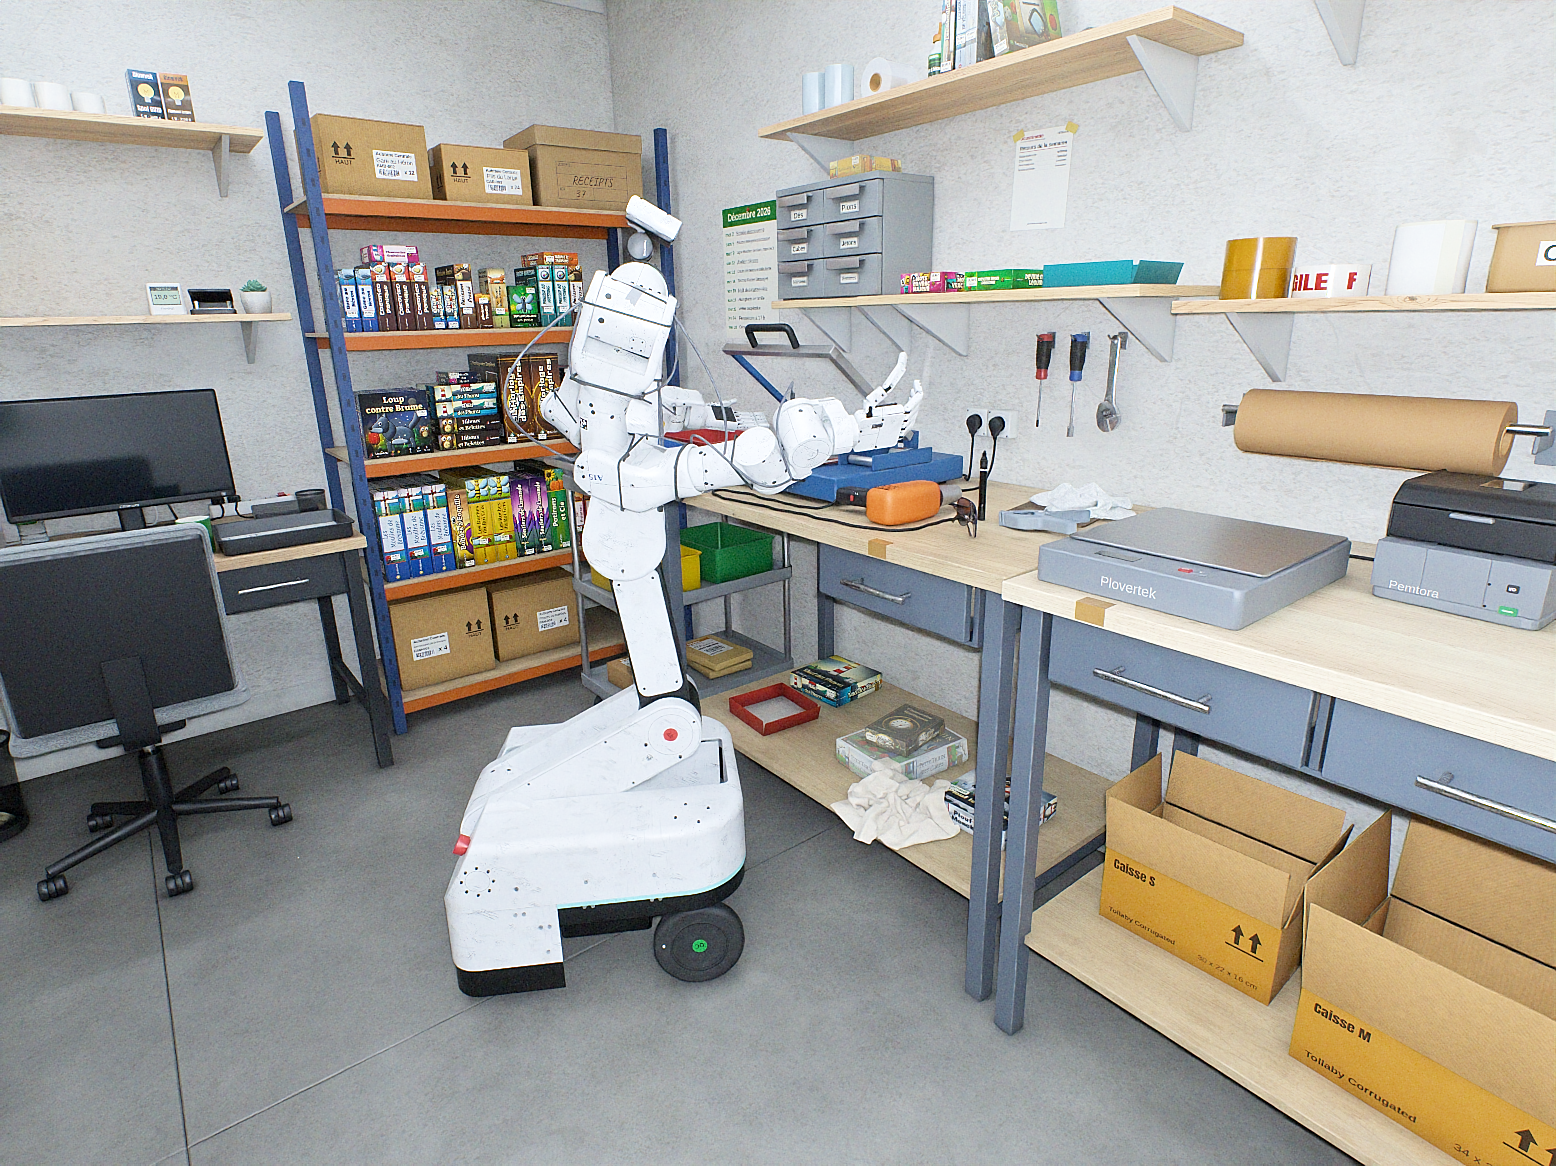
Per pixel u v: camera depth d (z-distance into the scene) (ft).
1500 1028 3.364
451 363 10.192
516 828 5.348
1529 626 3.624
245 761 8.756
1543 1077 3.294
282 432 9.243
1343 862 4.239
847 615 9.023
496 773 6.015
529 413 9.476
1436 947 4.535
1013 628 4.813
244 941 6.178
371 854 7.173
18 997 5.687
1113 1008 5.423
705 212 9.630
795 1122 4.702
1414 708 3.085
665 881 5.379
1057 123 6.093
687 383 10.612
